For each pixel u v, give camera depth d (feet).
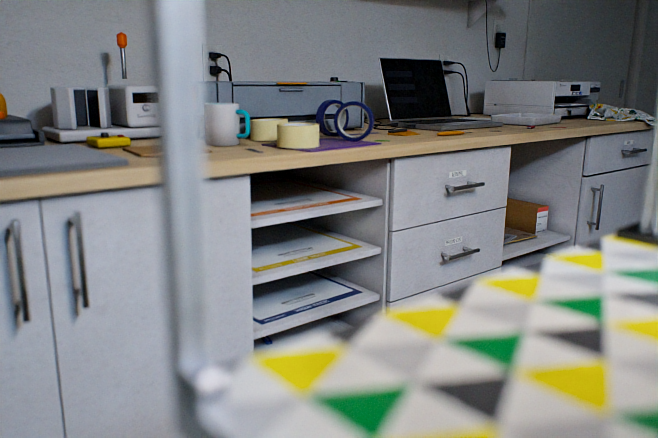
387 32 7.535
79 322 3.352
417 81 6.696
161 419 3.814
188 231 1.099
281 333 5.170
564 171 6.996
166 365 3.763
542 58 9.977
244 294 4.047
